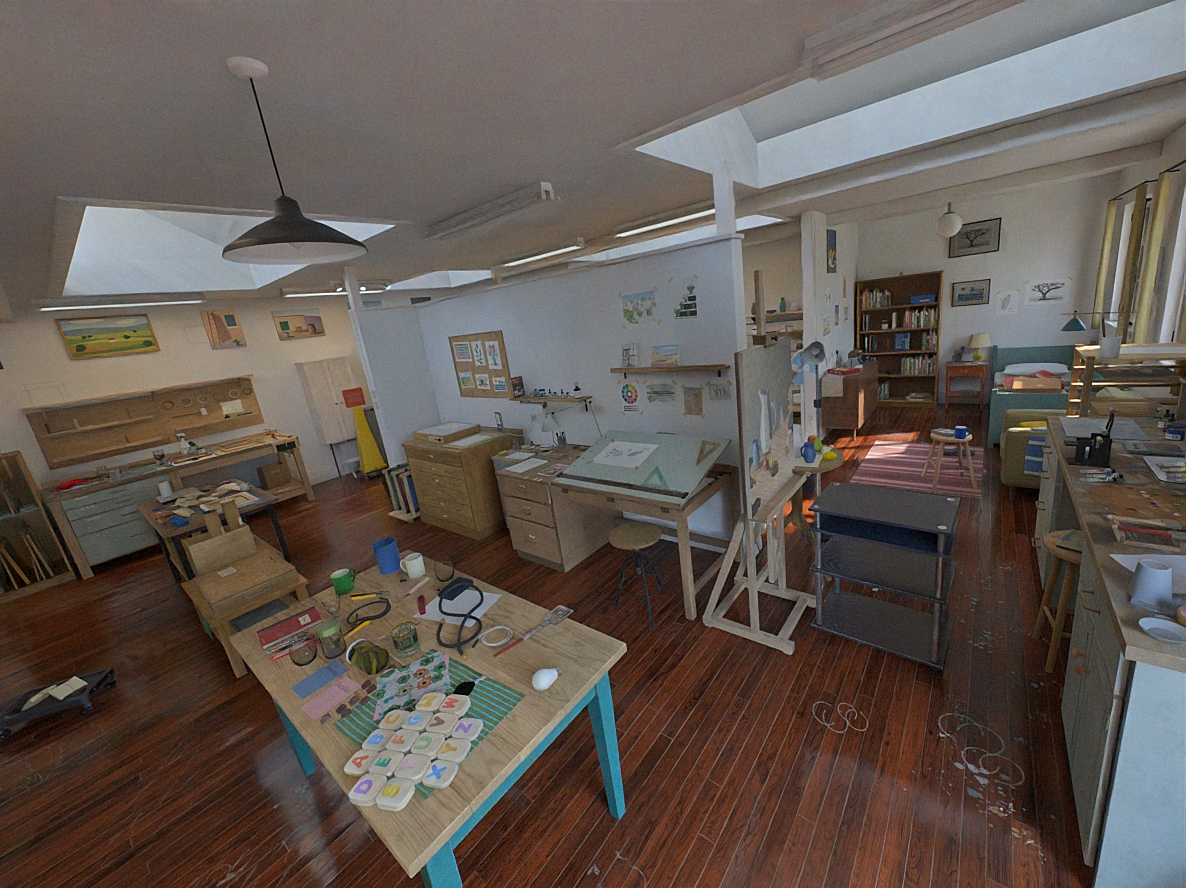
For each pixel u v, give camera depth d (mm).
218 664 2963
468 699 1406
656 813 1752
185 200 2253
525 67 1481
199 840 1876
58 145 1581
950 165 3095
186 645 3212
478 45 1334
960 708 2010
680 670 2421
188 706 2629
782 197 3716
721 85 1786
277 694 1565
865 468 4681
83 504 4462
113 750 2388
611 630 2797
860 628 2483
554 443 4355
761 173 3523
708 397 3217
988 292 5997
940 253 6206
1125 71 2351
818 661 2362
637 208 3761
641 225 4197
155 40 1143
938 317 6155
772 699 2176
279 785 2071
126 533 4700
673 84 1726
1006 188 4430
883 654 2352
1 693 2960
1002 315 5992
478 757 1236
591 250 5010
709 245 2917
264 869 1738
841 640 2480
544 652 1597
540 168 2471
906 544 2152
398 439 5132
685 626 2746
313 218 2790
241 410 6004
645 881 1549
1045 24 2434
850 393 5385
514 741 1270
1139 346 2872
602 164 2540
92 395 5005
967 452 3919
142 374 5293
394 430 5091
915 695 2100
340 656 1716
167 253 4682
